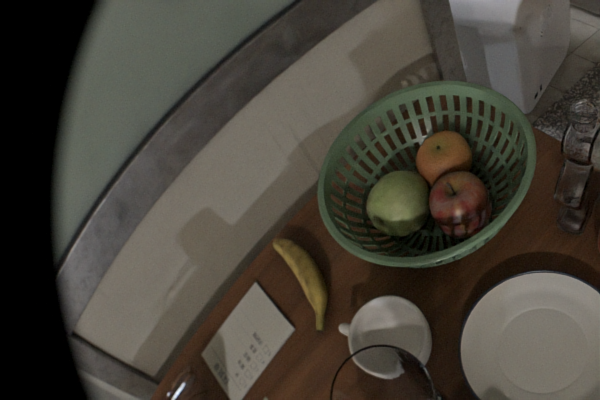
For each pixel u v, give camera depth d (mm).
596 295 523
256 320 516
